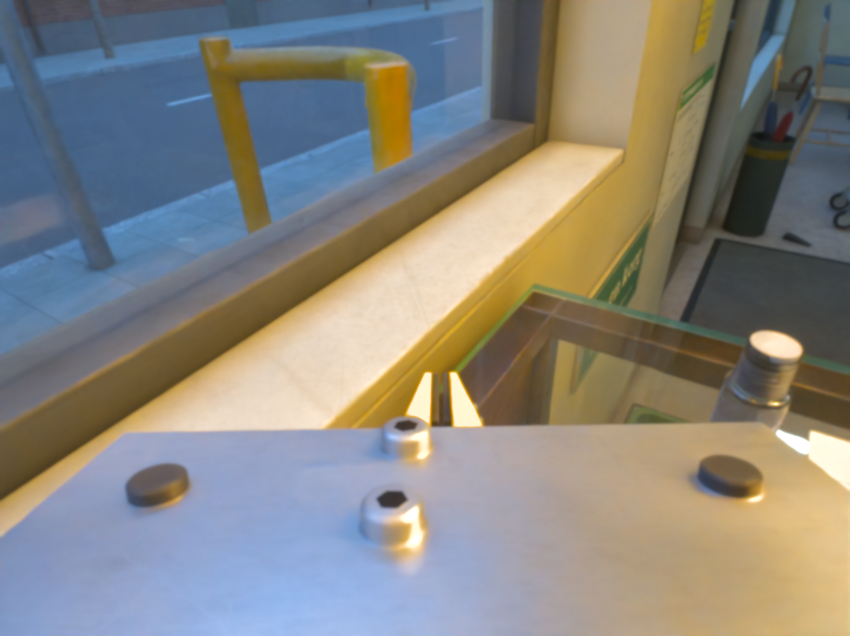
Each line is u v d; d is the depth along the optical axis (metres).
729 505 0.052
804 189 3.234
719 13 1.199
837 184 3.290
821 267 2.418
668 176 1.195
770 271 2.401
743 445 0.063
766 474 0.057
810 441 0.351
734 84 2.255
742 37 2.161
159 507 0.053
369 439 0.066
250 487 0.056
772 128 2.547
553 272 0.656
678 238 2.640
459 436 0.067
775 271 2.400
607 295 0.954
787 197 3.136
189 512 0.052
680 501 0.053
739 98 2.323
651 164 1.005
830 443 0.349
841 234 2.707
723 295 2.244
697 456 0.061
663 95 0.921
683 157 1.314
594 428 0.068
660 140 1.014
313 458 0.062
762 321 2.077
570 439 0.065
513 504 0.053
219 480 0.058
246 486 0.057
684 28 0.915
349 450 0.064
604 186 0.751
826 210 2.963
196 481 0.058
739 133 2.993
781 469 0.058
